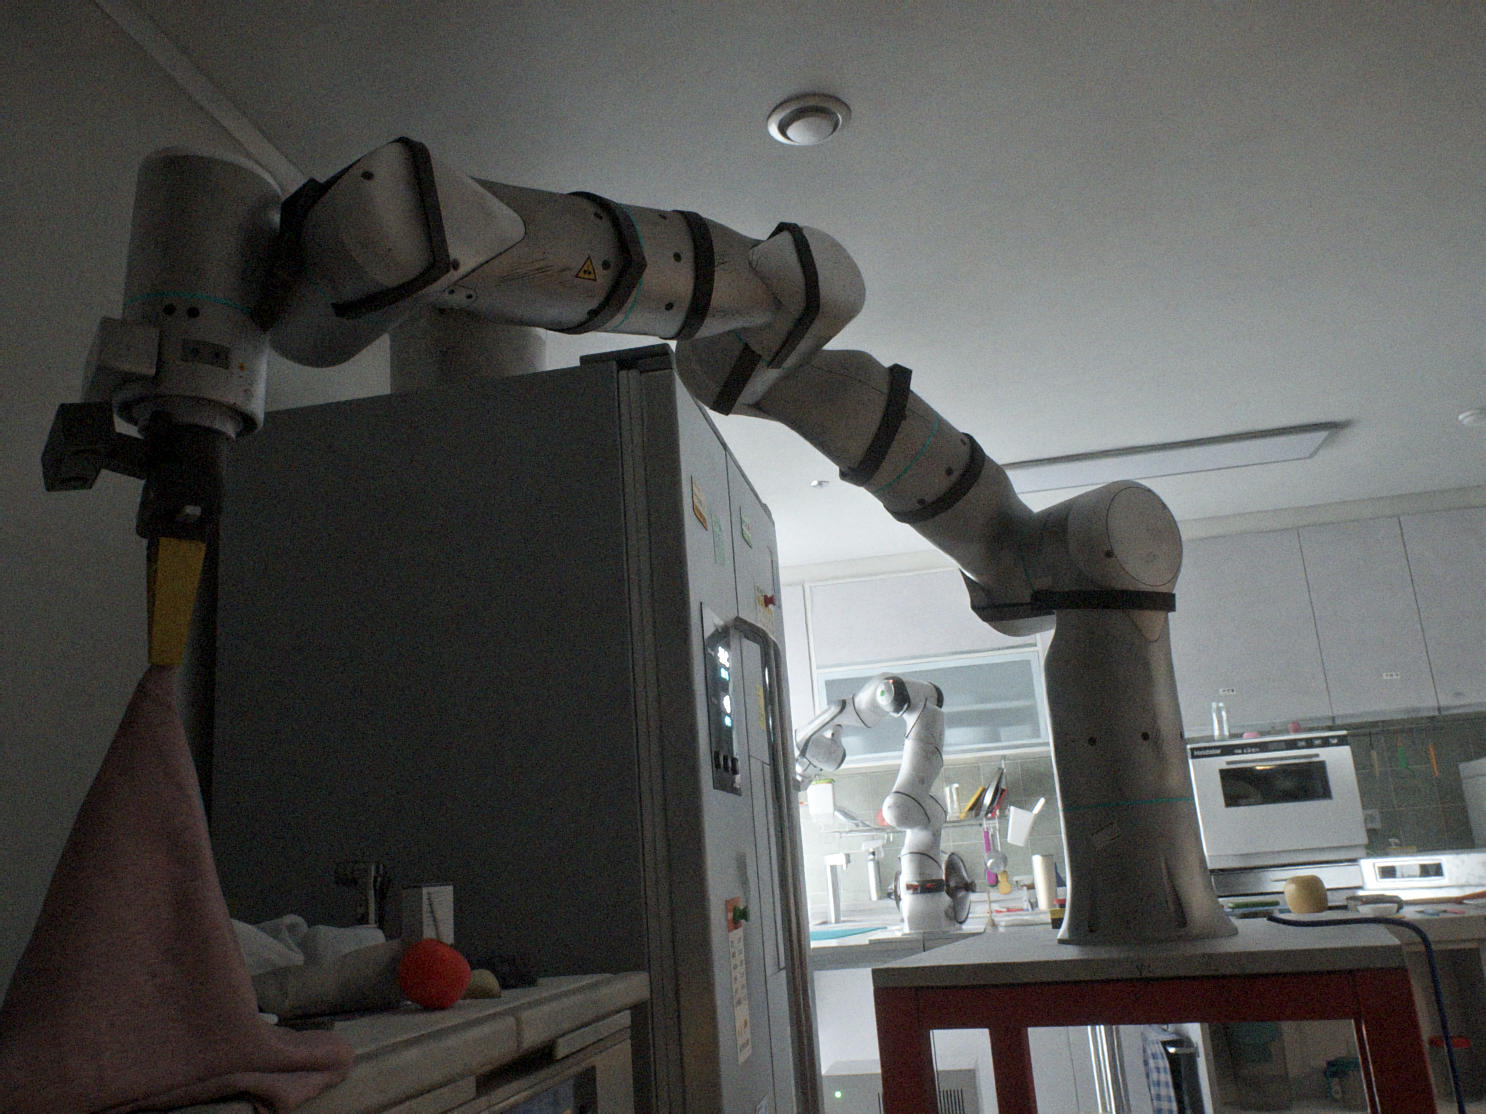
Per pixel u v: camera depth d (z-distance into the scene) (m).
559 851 1.648
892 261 2.792
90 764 1.600
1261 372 3.624
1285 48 2.147
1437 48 2.180
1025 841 5.064
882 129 2.292
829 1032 4.640
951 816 5.154
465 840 1.675
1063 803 1.184
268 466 1.863
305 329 0.936
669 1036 1.573
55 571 1.578
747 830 1.914
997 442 4.055
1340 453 4.452
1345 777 4.520
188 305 0.856
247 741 1.767
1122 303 3.097
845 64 2.099
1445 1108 2.685
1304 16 2.068
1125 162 2.464
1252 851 4.522
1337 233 2.822
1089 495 1.203
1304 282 3.058
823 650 5.331
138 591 1.734
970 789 5.417
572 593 1.726
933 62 2.112
